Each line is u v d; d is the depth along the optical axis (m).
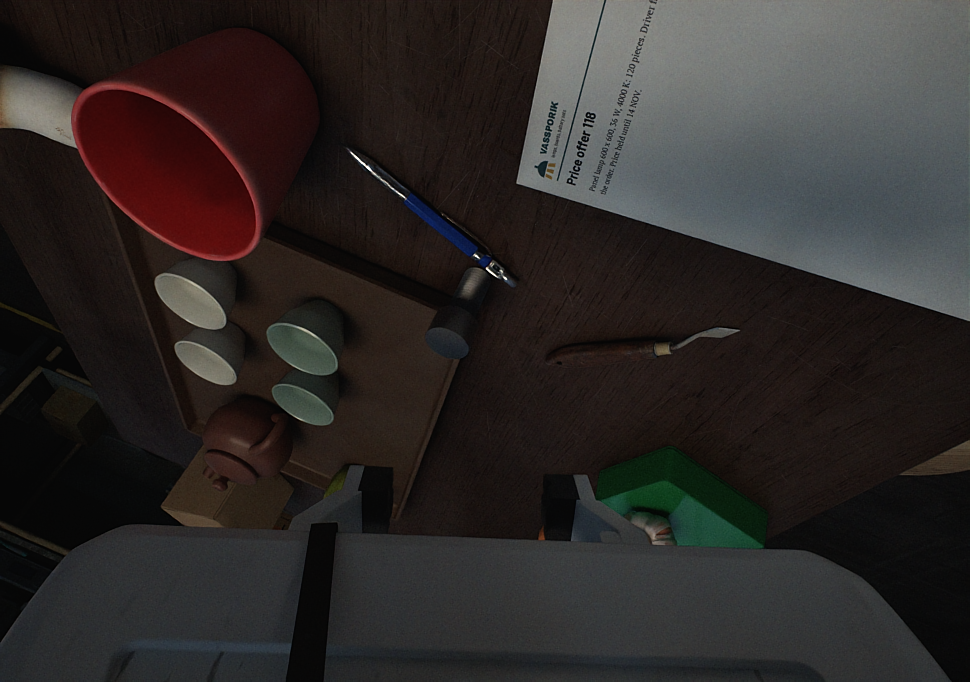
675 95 0.296
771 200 0.320
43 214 0.568
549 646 0.131
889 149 0.282
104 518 3.052
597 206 0.358
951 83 0.255
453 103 0.340
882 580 1.963
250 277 0.526
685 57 0.282
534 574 0.150
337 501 0.188
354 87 0.354
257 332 0.592
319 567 0.145
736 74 0.280
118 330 0.700
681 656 0.130
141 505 3.123
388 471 0.206
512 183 0.367
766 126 0.293
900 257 0.320
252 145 0.303
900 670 0.124
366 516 0.198
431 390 0.566
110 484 3.146
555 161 0.345
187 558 0.149
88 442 2.761
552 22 0.290
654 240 0.364
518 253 0.408
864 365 0.382
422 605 0.139
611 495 0.544
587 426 0.533
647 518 0.524
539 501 0.671
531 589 0.146
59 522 2.999
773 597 0.147
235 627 0.131
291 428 0.736
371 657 0.129
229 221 0.370
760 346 0.399
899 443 0.423
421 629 0.133
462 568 0.151
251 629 0.131
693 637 0.135
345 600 0.140
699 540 0.549
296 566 0.149
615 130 0.320
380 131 0.371
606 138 0.325
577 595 0.145
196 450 0.923
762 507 0.537
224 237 0.363
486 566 0.152
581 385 0.492
